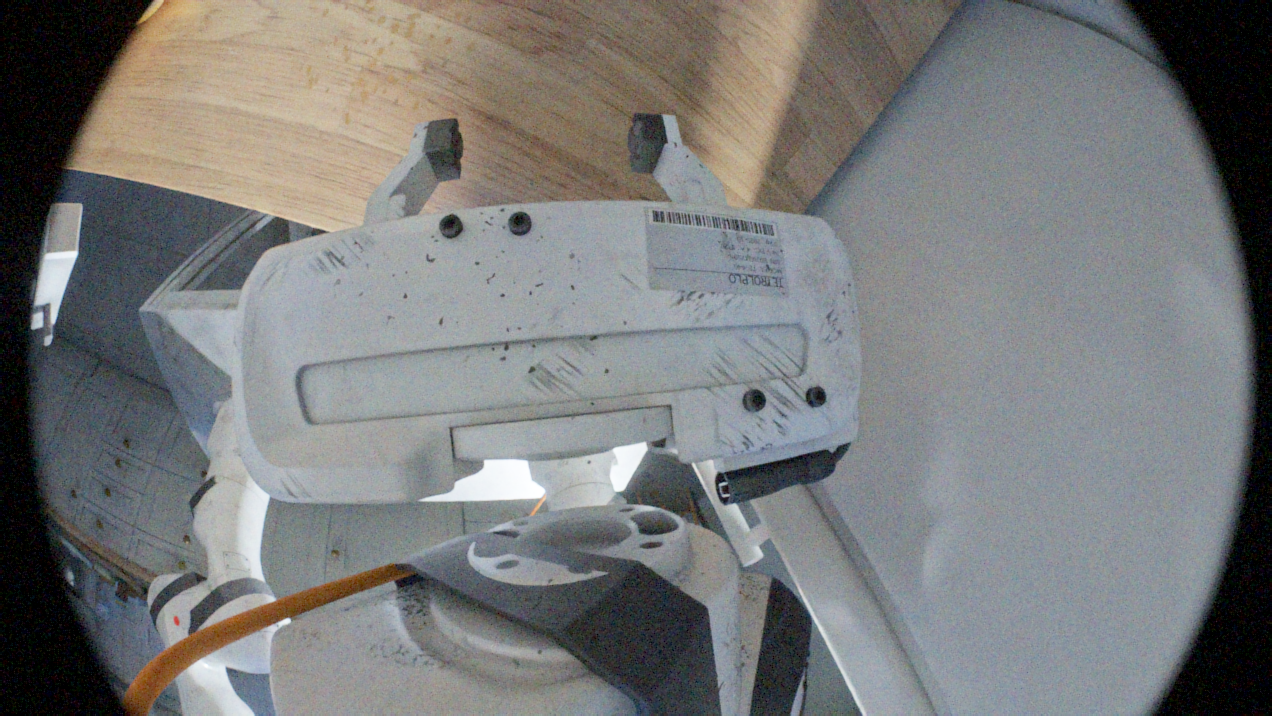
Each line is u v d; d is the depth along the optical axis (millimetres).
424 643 54
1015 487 137
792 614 138
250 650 155
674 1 141
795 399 96
